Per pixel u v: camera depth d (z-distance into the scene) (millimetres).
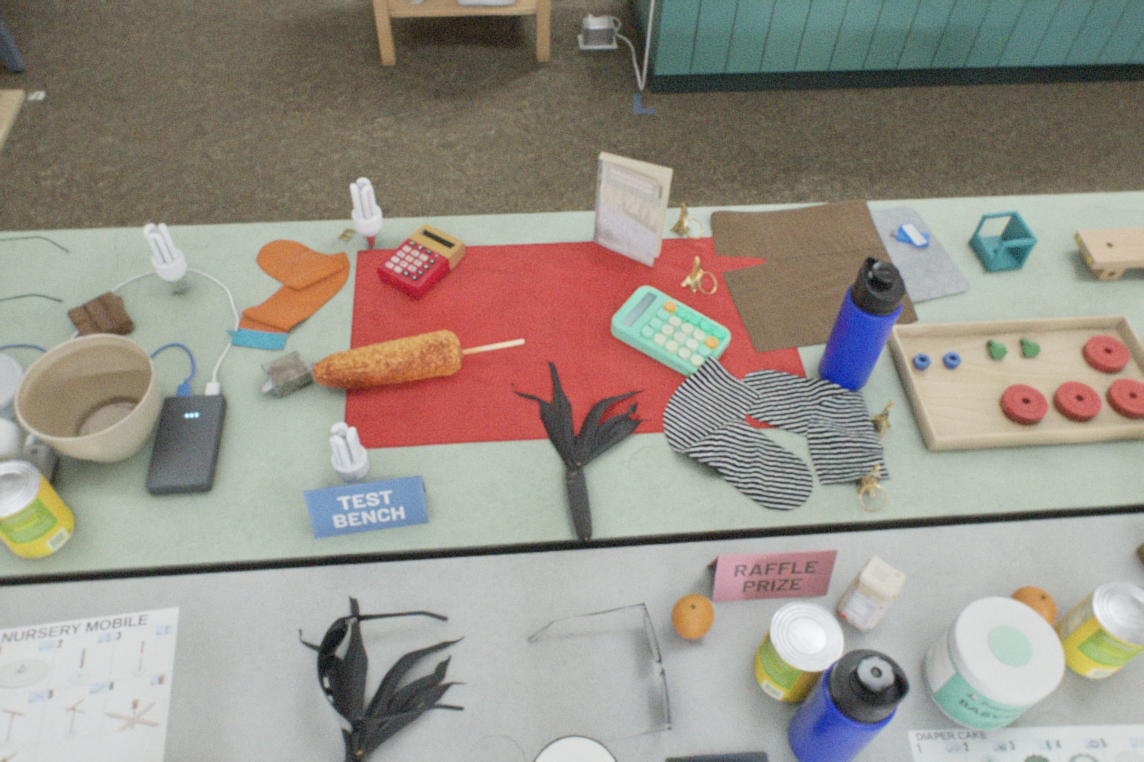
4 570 1098
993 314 1400
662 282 1417
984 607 993
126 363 1215
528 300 1385
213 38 3043
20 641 1046
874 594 1014
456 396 1273
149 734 989
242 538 1134
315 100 2860
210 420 1209
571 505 1156
